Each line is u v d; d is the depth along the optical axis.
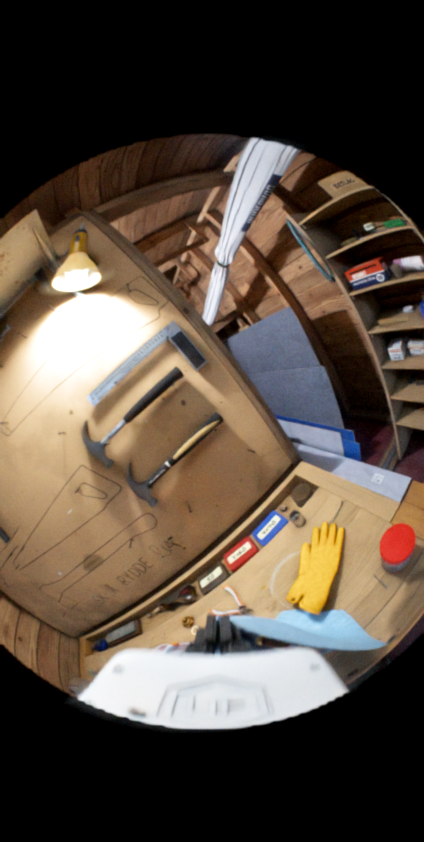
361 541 0.361
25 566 0.496
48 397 0.477
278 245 1.082
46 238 0.275
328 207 0.395
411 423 0.839
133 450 0.575
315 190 0.447
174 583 0.641
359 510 0.424
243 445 0.673
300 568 0.390
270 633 0.132
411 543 0.206
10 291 0.331
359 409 1.667
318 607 0.280
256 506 0.746
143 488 0.570
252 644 0.119
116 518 0.588
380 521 0.356
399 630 0.121
